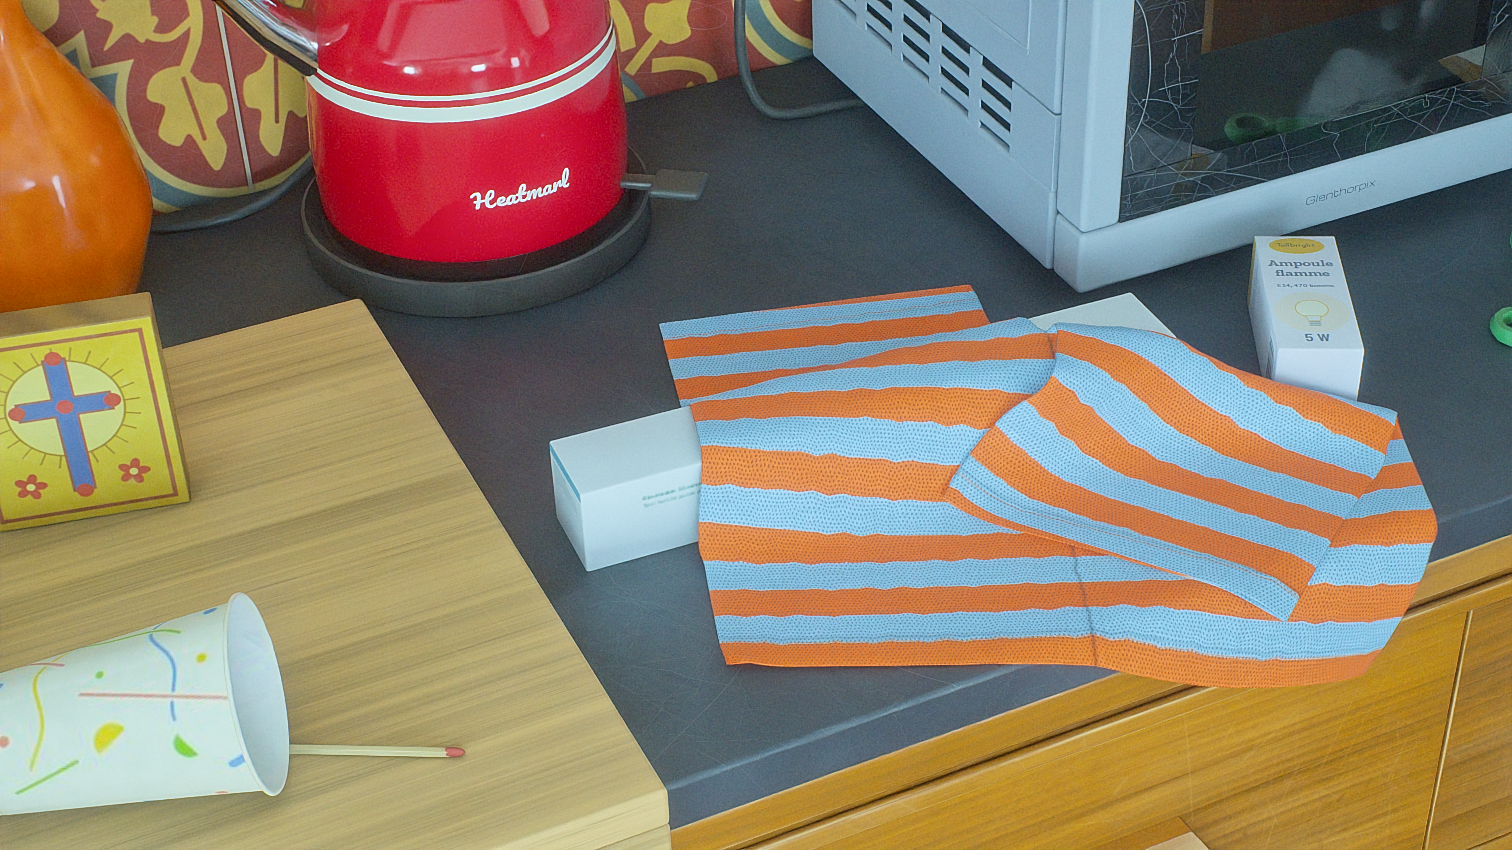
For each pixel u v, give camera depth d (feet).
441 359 4.107
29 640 3.428
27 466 3.577
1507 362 4.004
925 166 4.606
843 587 3.561
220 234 4.473
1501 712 4.123
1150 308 4.172
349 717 3.274
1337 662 3.651
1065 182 4.053
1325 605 3.584
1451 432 3.848
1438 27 4.208
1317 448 3.788
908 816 3.582
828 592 3.552
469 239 4.153
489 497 3.781
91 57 4.327
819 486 3.645
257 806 3.138
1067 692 3.523
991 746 3.511
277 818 3.119
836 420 3.651
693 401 3.705
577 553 3.647
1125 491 3.720
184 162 4.516
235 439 3.818
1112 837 3.832
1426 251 4.298
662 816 3.160
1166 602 3.508
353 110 4.067
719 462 3.589
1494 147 4.377
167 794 3.062
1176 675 3.495
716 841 3.360
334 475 3.731
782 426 3.632
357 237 4.235
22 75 3.944
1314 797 4.017
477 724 3.254
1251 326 4.117
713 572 3.598
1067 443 3.750
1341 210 4.292
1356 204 4.301
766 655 3.438
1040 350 3.781
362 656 3.377
